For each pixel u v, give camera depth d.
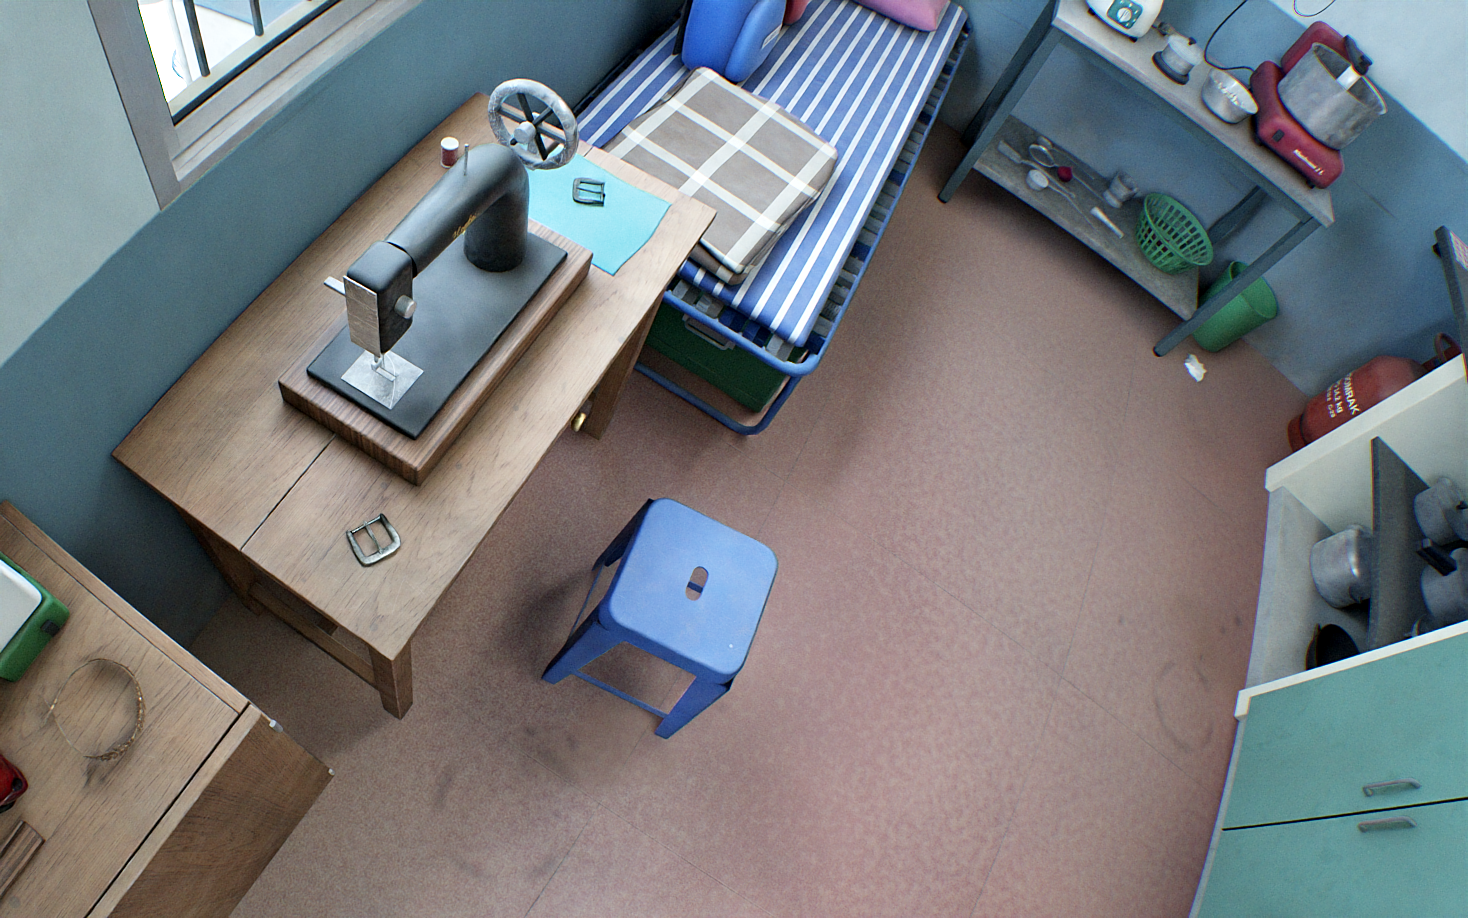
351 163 1.161
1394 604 1.307
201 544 1.387
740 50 1.619
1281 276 1.879
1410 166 1.338
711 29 1.585
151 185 0.842
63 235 0.768
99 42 0.651
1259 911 1.223
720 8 1.532
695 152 1.531
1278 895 1.195
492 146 0.903
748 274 1.497
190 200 0.909
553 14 1.402
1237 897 1.307
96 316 0.888
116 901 0.752
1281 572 1.741
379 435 1.010
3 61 0.578
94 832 0.774
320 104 1.004
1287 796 1.312
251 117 0.913
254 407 1.080
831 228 1.576
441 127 1.286
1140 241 1.973
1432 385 1.305
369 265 0.828
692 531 1.339
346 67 0.997
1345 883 1.040
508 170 0.903
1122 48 1.535
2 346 0.783
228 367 1.104
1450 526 1.294
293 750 1.070
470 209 0.880
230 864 1.151
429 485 1.041
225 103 0.898
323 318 1.135
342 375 1.027
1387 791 1.041
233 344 1.118
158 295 0.967
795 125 1.574
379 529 1.018
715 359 1.880
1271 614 1.692
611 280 1.168
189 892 1.015
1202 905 1.399
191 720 0.820
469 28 1.190
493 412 1.081
